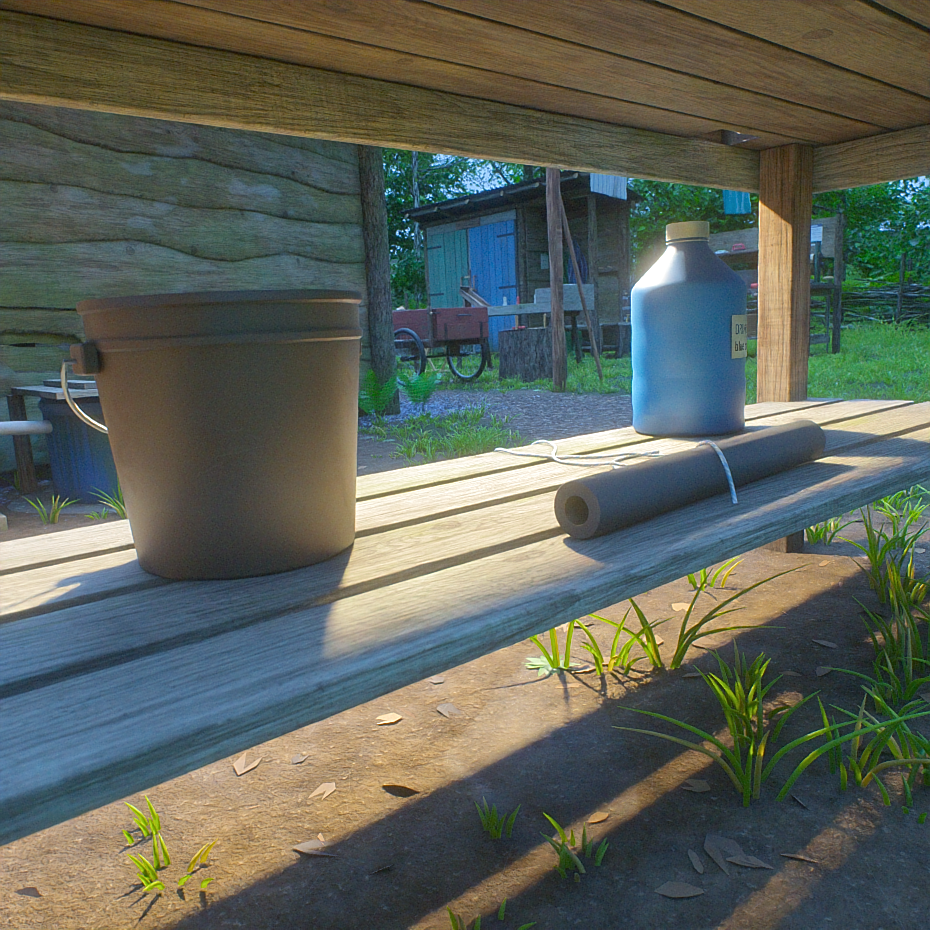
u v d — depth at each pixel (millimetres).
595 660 1062
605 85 1033
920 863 680
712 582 1395
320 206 4141
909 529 1698
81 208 2990
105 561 640
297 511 578
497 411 4487
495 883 682
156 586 587
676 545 602
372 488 885
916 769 786
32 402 2860
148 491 565
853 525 1753
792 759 847
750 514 684
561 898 661
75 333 2989
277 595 534
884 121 1314
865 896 645
